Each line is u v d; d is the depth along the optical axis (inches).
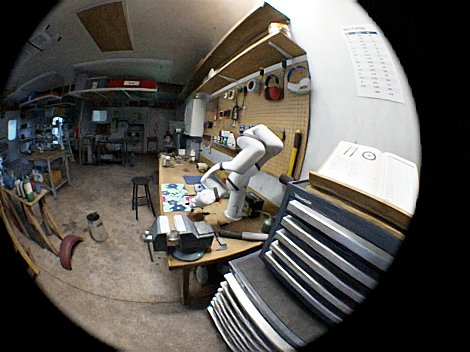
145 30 46.84
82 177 101.03
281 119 30.02
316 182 11.35
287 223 12.73
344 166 10.19
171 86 153.38
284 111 28.91
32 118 92.42
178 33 53.59
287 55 23.56
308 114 22.46
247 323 6.98
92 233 41.29
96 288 18.53
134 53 71.28
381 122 7.12
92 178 105.95
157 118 245.56
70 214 49.31
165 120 251.86
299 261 10.14
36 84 42.65
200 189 29.29
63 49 29.75
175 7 31.99
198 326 16.47
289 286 9.83
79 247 32.68
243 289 12.07
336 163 11.40
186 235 17.34
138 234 58.31
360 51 6.28
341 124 15.80
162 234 16.23
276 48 21.86
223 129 60.57
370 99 8.53
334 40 11.11
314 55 17.96
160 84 148.10
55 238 26.31
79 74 73.75
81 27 22.12
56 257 17.38
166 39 59.04
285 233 13.32
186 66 100.69
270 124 33.80
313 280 6.58
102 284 22.04
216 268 37.48
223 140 55.56
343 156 11.53
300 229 10.91
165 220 19.05
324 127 19.62
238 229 27.77
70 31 19.17
